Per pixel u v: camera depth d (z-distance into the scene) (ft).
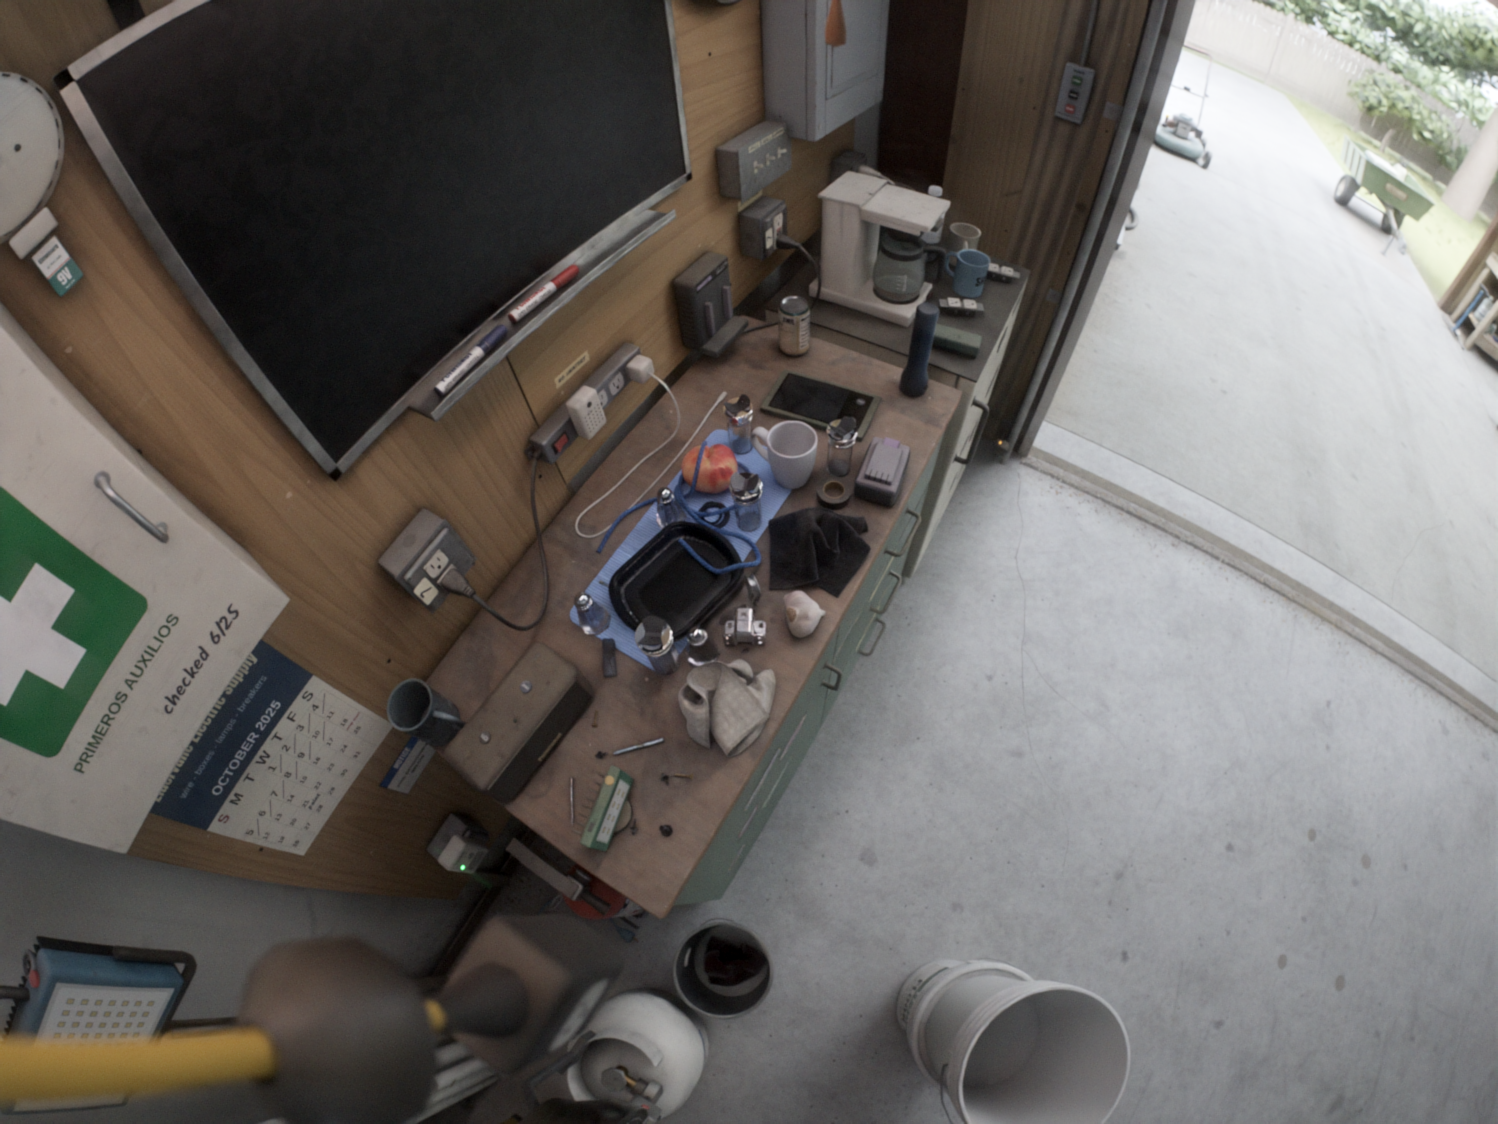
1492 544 6.299
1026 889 4.813
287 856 2.318
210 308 1.227
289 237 1.359
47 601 0.837
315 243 1.452
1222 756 5.234
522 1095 3.968
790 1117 3.905
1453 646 5.477
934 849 5.072
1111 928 4.531
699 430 3.716
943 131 4.810
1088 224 4.285
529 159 2.027
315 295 1.548
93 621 0.978
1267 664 5.696
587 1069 3.247
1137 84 3.080
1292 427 7.610
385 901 3.453
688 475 3.278
